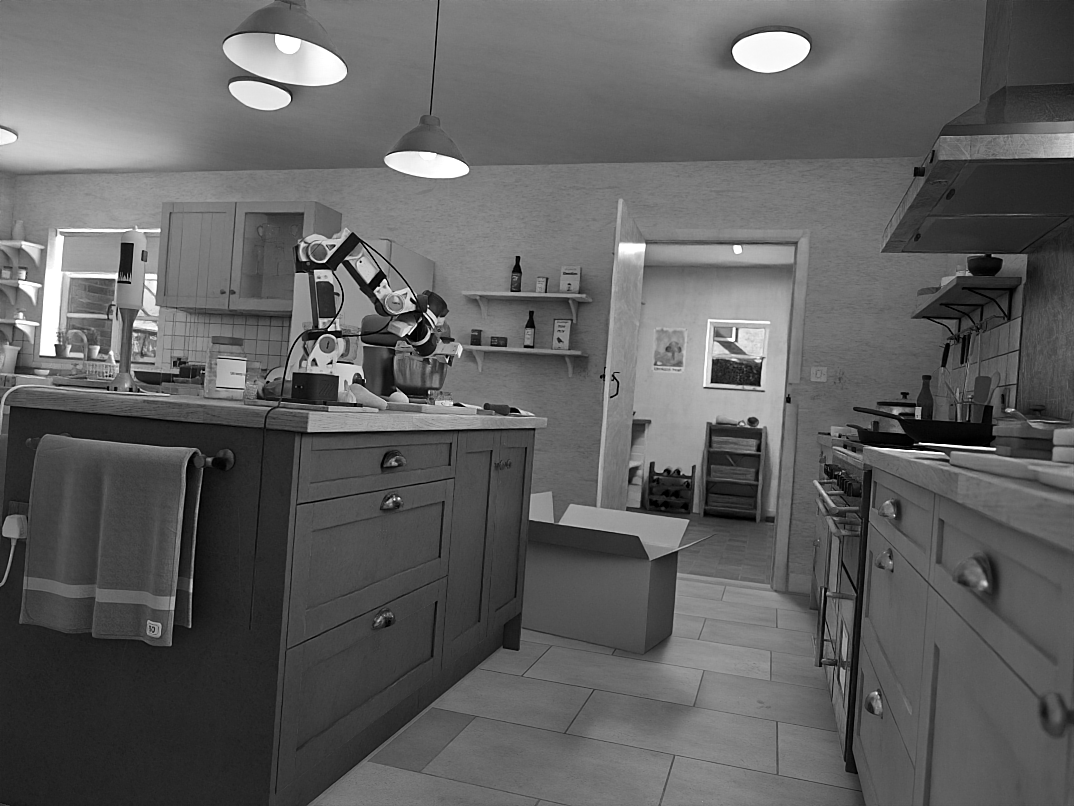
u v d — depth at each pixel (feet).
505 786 6.419
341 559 5.699
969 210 7.725
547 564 10.850
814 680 9.659
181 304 17.478
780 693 9.106
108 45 11.947
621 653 10.184
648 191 15.634
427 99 13.185
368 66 12.029
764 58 10.251
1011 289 9.798
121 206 19.372
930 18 9.471
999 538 2.796
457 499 7.675
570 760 6.980
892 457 4.847
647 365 26.504
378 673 6.381
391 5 10.098
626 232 13.239
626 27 10.231
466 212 16.743
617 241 12.640
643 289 26.597
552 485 16.073
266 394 6.182
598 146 14.915
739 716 8.306
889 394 14.292
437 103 13.332
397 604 6.570
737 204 15.135
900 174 14.317
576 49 10.959
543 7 9.871
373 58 11.730
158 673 5.263
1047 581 2.368
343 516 5.635
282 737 5.092
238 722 5.077
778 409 25.265
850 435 9.976
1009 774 2.587
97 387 17.993
